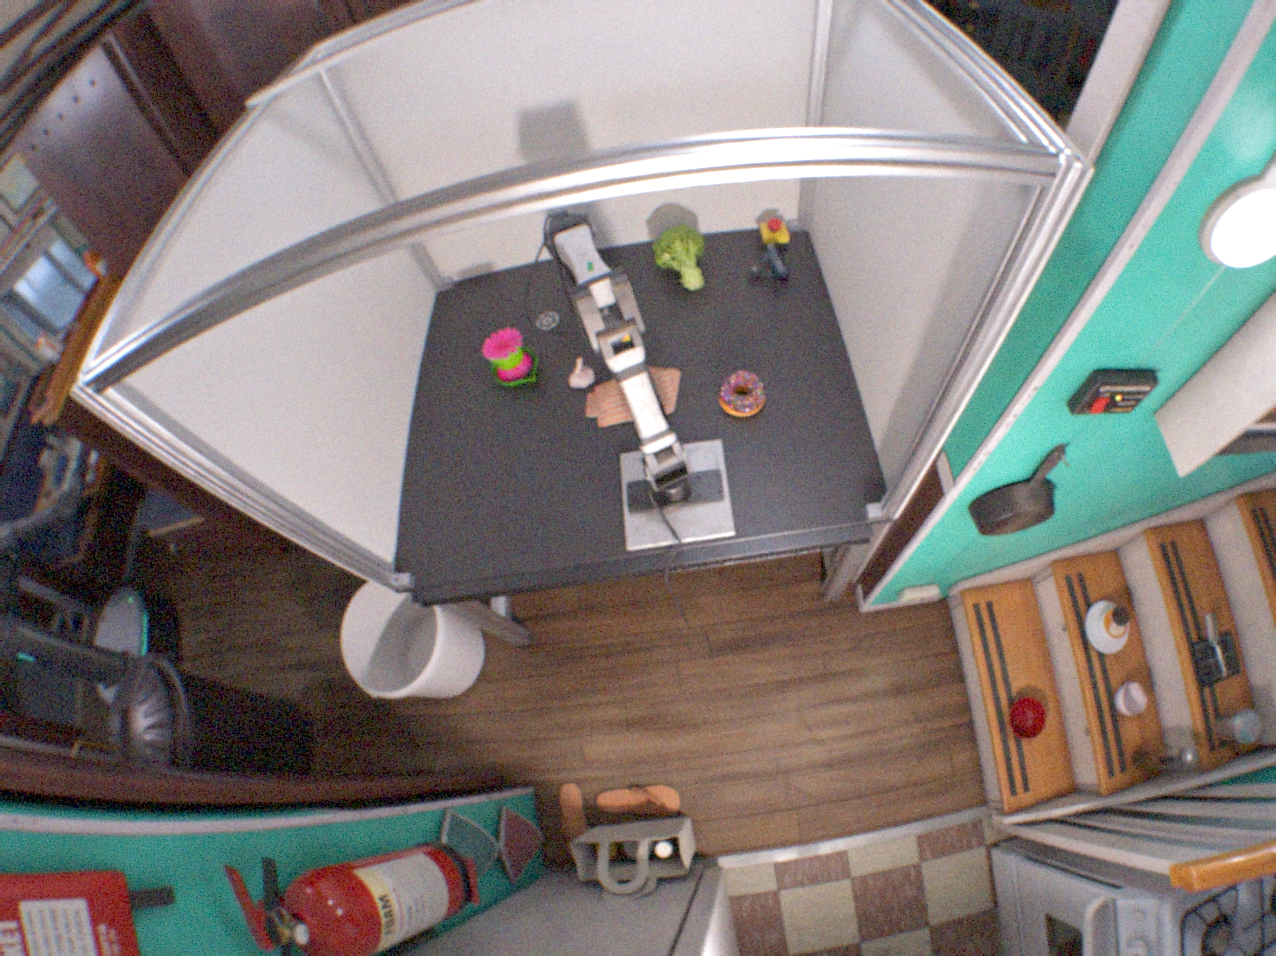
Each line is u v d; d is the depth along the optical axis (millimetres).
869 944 1476
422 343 1282
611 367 882
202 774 748
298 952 492
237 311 333
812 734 1707
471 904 1043
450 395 1235
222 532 1585
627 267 1380
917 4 512
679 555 1114
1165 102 303
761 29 871
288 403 742
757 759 1677
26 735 1013
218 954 350
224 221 516
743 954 1460
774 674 1769
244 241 574
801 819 1616
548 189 352
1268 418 578
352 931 489
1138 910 793
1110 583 1496
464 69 802
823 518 1145
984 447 822
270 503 664
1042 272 577
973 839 1593
